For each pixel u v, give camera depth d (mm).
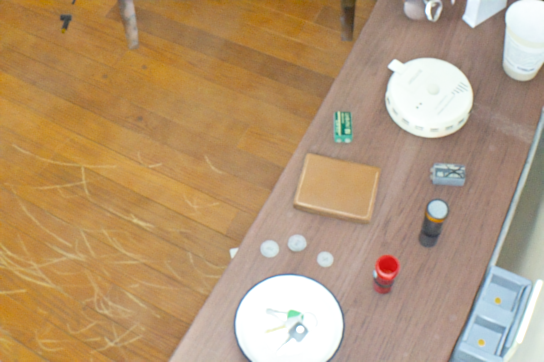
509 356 658
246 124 2142
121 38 2460
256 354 931
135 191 2068
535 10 1108
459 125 1094
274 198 1098
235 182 2023
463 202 1023
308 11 2378
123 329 1805
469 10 1220
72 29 2530
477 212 1007
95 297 1878
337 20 2328
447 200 1031
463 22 1239
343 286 983
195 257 1899
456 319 913
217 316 994
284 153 2051
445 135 1103
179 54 2367
